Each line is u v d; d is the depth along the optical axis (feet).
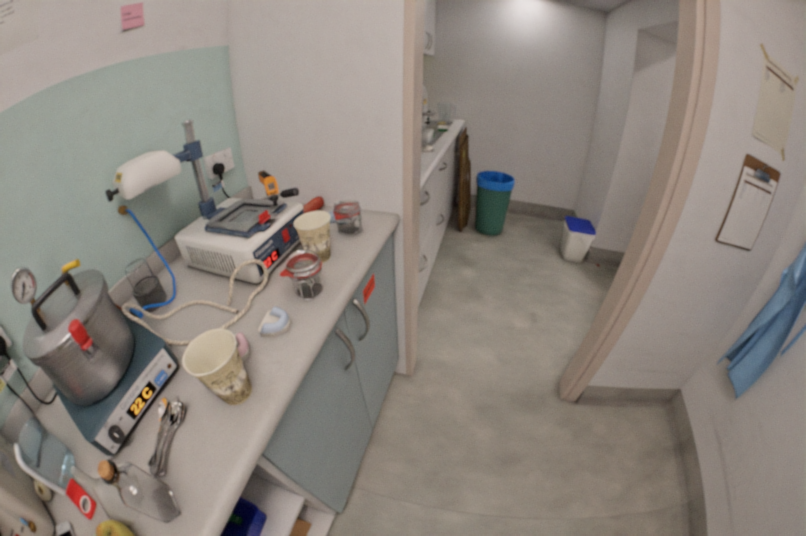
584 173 8.458
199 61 2.082
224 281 2.151
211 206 2.296
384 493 3.174
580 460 3.414
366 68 2.357
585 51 6.459
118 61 1.228
